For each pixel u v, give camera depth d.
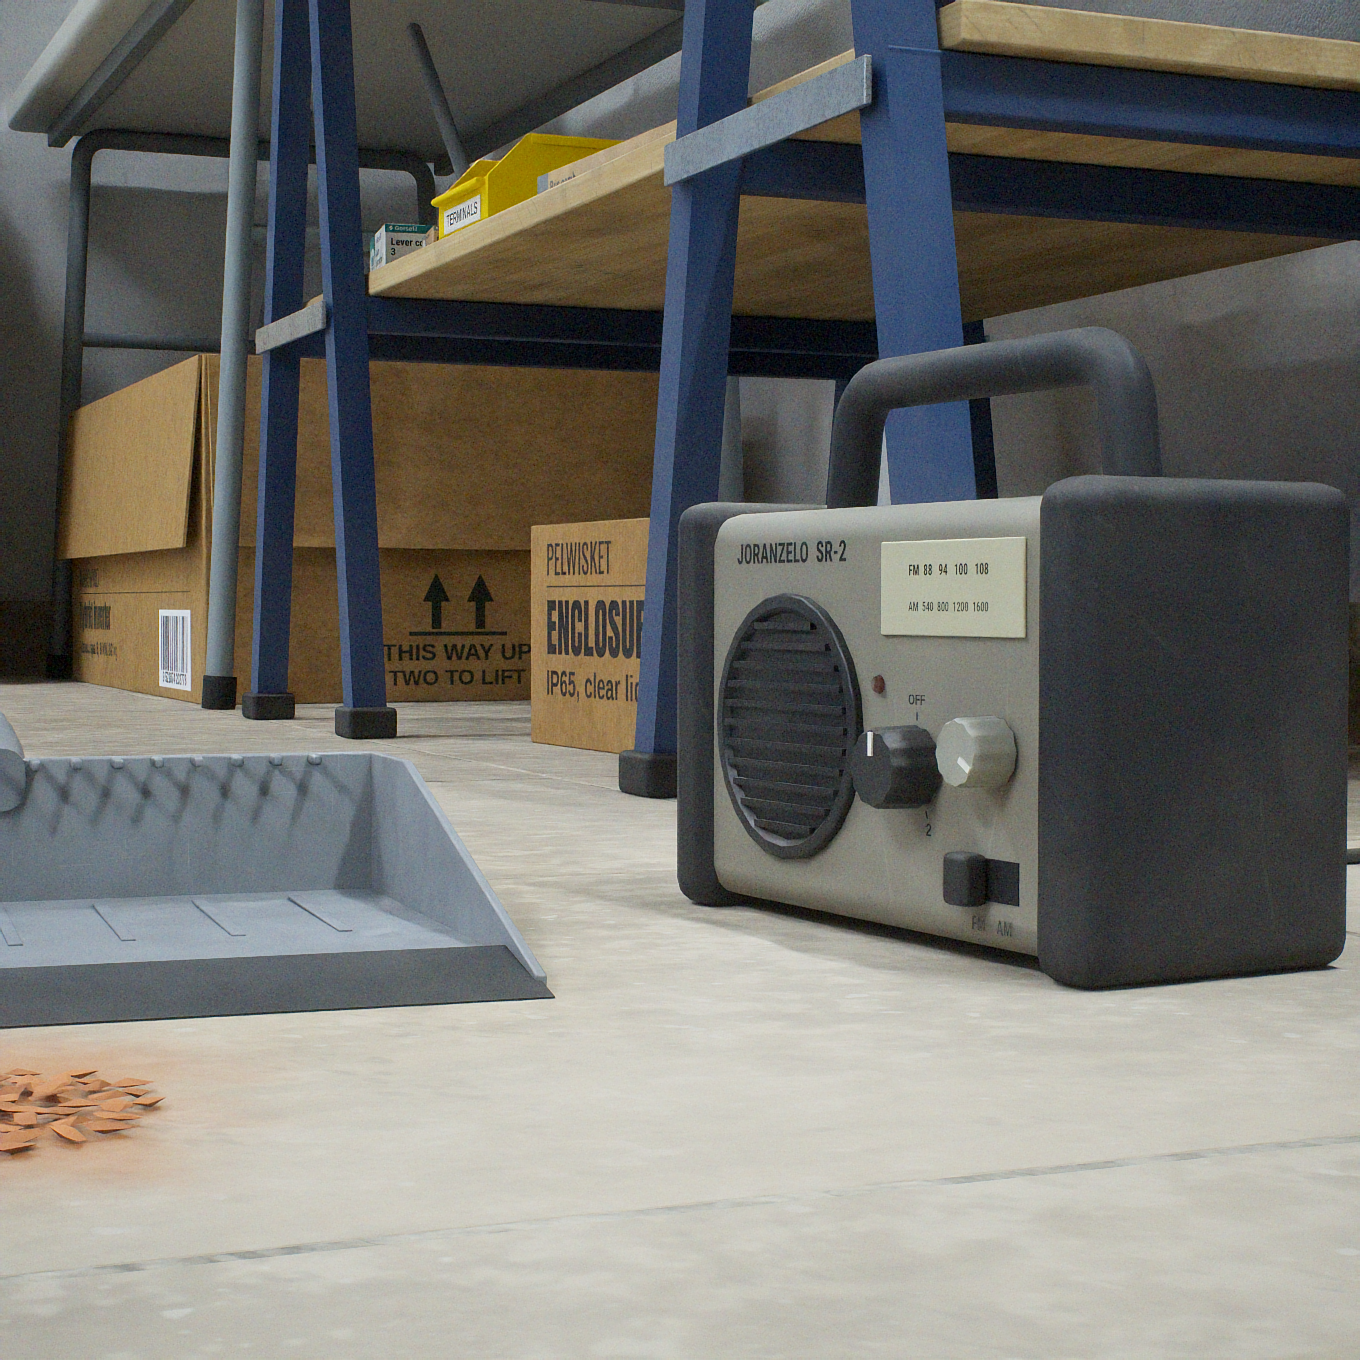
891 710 0.676
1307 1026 0.554
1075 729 0.599
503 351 2.016
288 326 1.850
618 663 1.542
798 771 0.713
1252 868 0.622
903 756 0.649
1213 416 1.813
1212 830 0.615
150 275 3.218
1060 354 0.662
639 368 2.065
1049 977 0.626
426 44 2.479
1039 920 0.613
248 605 2.284
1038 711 0.617
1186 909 0.611
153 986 0.582
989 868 0.636
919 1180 0.407
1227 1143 0.434
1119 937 0.601
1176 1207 0.388
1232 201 1.269
